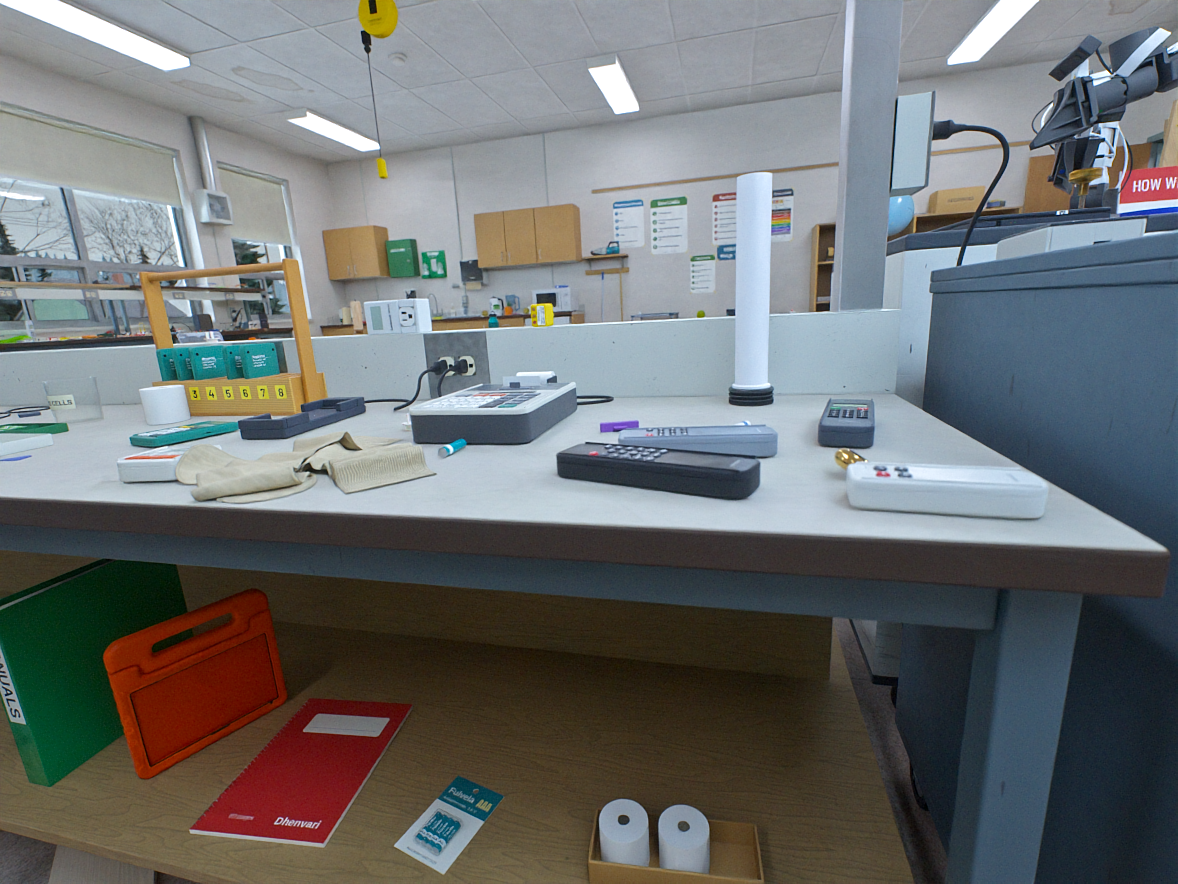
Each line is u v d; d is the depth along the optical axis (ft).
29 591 2.813
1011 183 18.210
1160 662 1.294
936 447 1.719
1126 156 5.128
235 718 3.136
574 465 1.578
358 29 13.147
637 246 21.608
